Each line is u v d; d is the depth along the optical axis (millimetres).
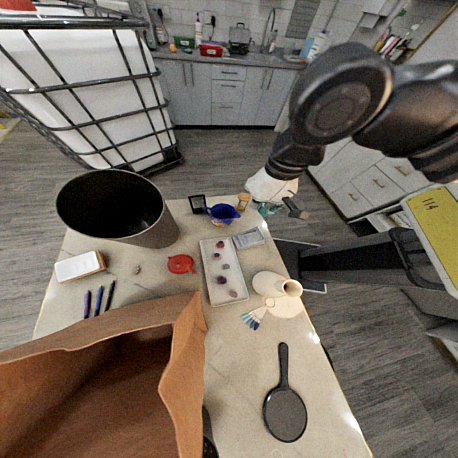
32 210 1381
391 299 1253
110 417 200
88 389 267
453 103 103
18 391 187
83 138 1048
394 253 522
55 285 456
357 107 109
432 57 1130
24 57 687
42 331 398
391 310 1206
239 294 487
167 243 498
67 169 1687
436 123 112
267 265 551
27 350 156
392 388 956
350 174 1449
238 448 327
